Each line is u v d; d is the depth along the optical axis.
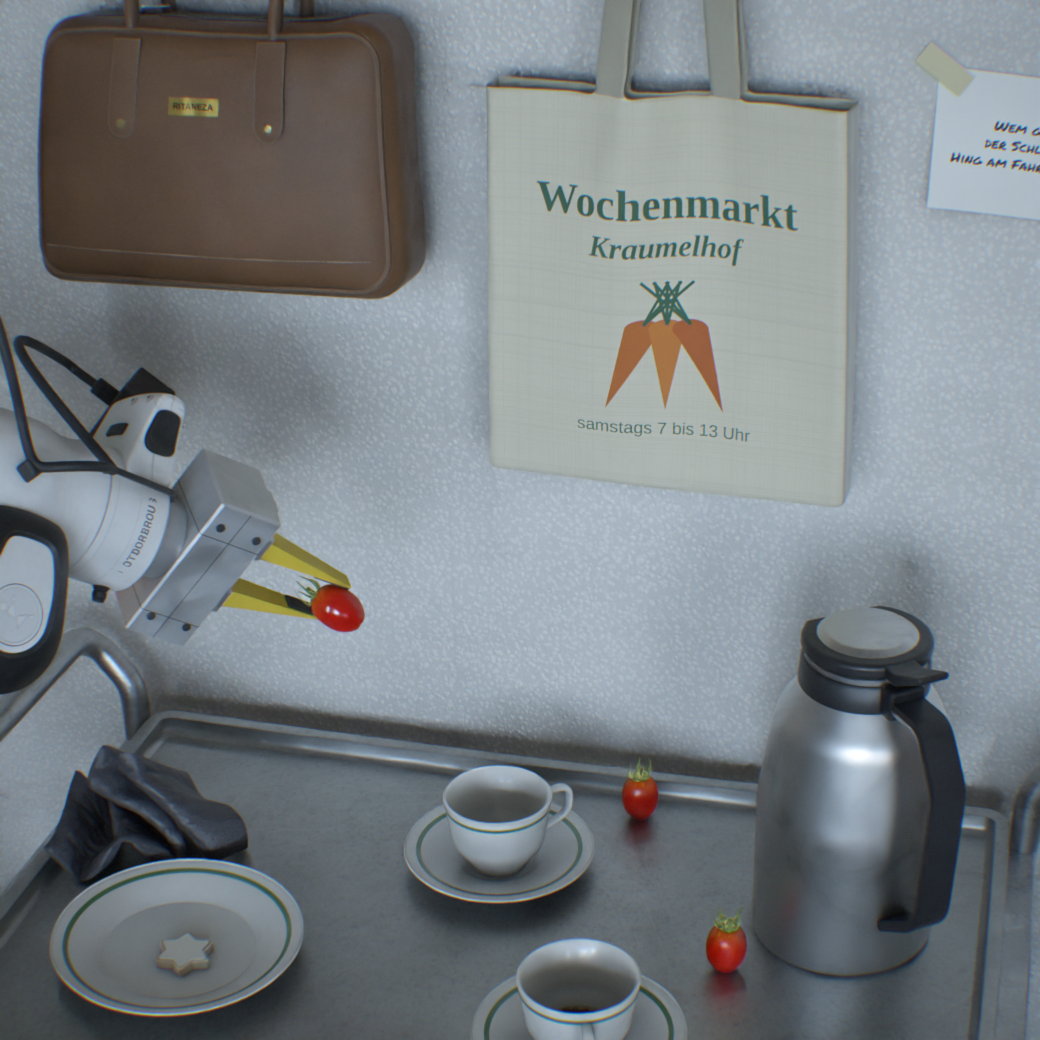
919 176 1.299
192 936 1.337
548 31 1.325
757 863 1.318
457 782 1.429
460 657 1.577
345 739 1.580
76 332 1.539
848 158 1.232
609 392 1.365
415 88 1.332
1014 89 1.252
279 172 1.301
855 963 1.287
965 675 1.460
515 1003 1.262
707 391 1.357
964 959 1.307
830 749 1.227
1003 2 1.228
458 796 1.432
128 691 1.603
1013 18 1.231
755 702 1.521
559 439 1.399
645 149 1.279
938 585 1.433
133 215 1.339
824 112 1.222
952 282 1.327
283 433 1.528
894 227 1.321
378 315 1.460
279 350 1.496
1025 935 1.341
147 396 1.190
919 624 1.255
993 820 1.442
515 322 1.369
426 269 1.432
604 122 1.277
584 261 1.326
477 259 1.418
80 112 1.329
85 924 1.349
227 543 1.194
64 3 1.412
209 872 1.405
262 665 1.636
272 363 1.503
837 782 1.230
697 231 1.312
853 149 1.240
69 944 1.323
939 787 1.169
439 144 1.385
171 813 1.427
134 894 1.387
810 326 1.299
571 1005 1.252
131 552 1.151
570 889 1.406
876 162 1.304
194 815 1.431
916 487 1.403
